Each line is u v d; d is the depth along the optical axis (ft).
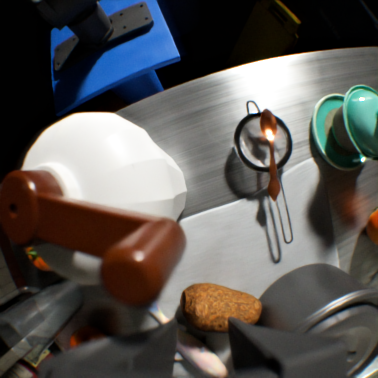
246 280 0.799
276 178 0.696
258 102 0.757
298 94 0.731
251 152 0.758
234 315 0.609
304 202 0.754
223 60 3.493
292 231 0.766
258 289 0.795
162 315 0.833
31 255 0.720
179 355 0.812
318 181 0.740
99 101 3.841
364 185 0.710
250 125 0.730
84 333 0.774
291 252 0.770
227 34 3.439
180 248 0.179
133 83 1.168
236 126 0.774
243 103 0.765
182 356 0.799
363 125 0.476
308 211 0.753
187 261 0.825
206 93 0.780
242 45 2.647
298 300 0.546
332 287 0.505
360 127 0.485
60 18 0.481
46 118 4.039
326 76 0.704
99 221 0.200
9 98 4.220
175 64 3.611
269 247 0.781
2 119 4.282
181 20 3.056
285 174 0.757
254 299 0.670
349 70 0.681
